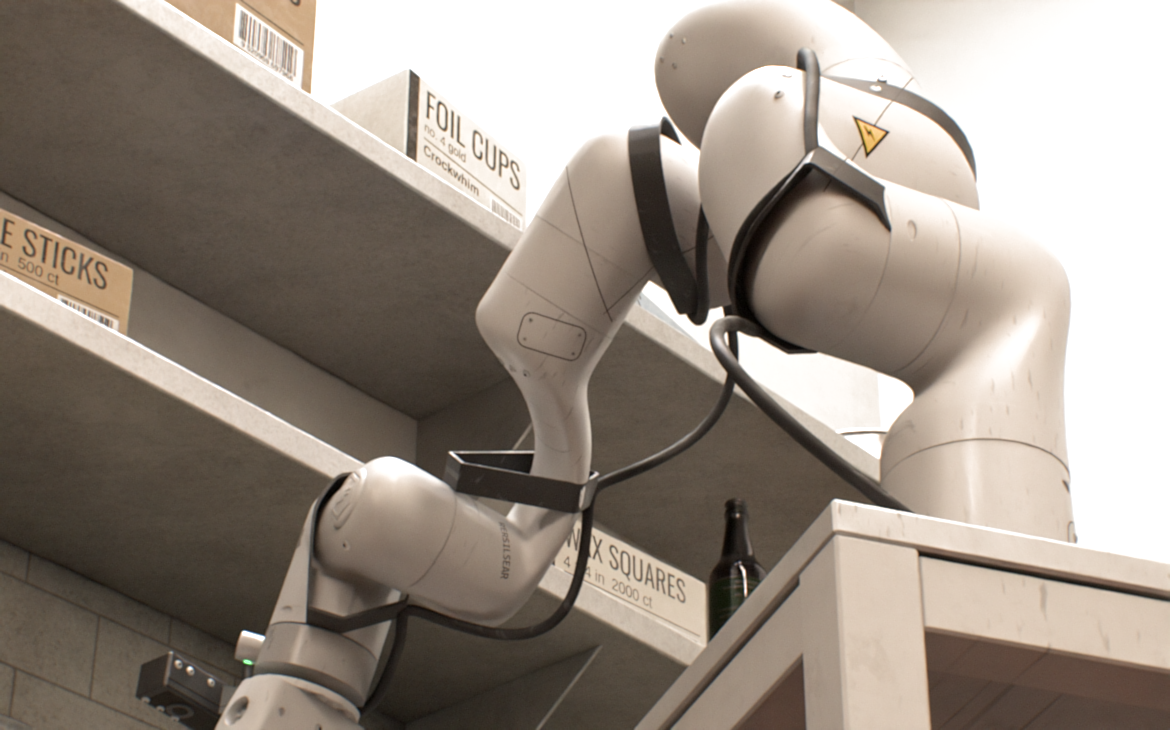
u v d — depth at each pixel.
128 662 2.362
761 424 2.767
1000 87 3.554
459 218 2.478
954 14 3.666
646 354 2.661
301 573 1.851
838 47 1.638
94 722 2.310
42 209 2.467
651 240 1.785
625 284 1.793
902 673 1.101
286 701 1.800
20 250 2.117
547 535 1.828
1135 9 3.452
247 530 2.289
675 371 2.686
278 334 2.633
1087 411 3.244
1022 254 1.465
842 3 3.782
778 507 2.905
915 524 1.140
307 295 2.579
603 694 2.541
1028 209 3.436
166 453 2.187
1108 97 3.422
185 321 2.566
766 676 1.171
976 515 1.374
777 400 2.769
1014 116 3.517
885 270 1.423
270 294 2.578
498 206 2.590
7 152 2.398
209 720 1.878
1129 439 3.186
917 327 1.440
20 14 2.246
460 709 2.549
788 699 1.171
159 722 2.364
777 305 1.435
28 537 2.299
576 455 1.814
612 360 2.670
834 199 1.425
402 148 2.491
